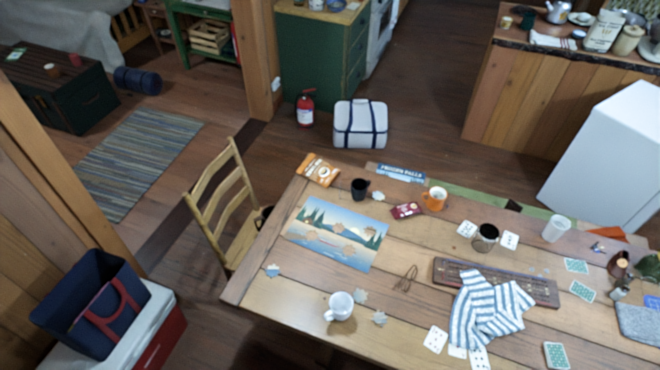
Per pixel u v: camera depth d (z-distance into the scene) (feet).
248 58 9.914
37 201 5.234
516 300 4.954
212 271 8.038
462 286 5.072
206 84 12.588
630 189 7.488
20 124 4.678
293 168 10.080
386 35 13.454
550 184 8.956
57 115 10.327
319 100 11.439
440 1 17.166
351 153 10.494
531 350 4.625
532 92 9.272
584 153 7.962
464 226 5.836
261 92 10.593
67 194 5.579
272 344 7.059
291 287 5.127
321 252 5.476
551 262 5.441
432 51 14.219
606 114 7.288
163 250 8.357
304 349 7.008
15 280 5.258
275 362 6.850
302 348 7.019
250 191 6.859
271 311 4.901
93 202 6.066
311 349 7.010
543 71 8.834
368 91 12.455
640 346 4.674
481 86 9.638
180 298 7.629
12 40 13.971
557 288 5.088
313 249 5.508
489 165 10.261
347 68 10.375
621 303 4.981
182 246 8.436
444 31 15.278
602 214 8.188
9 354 5.493
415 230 5.777
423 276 5.264
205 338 7.115
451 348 4.624
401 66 13.495
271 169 10.045
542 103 9.373
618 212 7.878
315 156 6.592
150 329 6.027
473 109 10.171
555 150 10.138
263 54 9.886
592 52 8.293
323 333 4.724
